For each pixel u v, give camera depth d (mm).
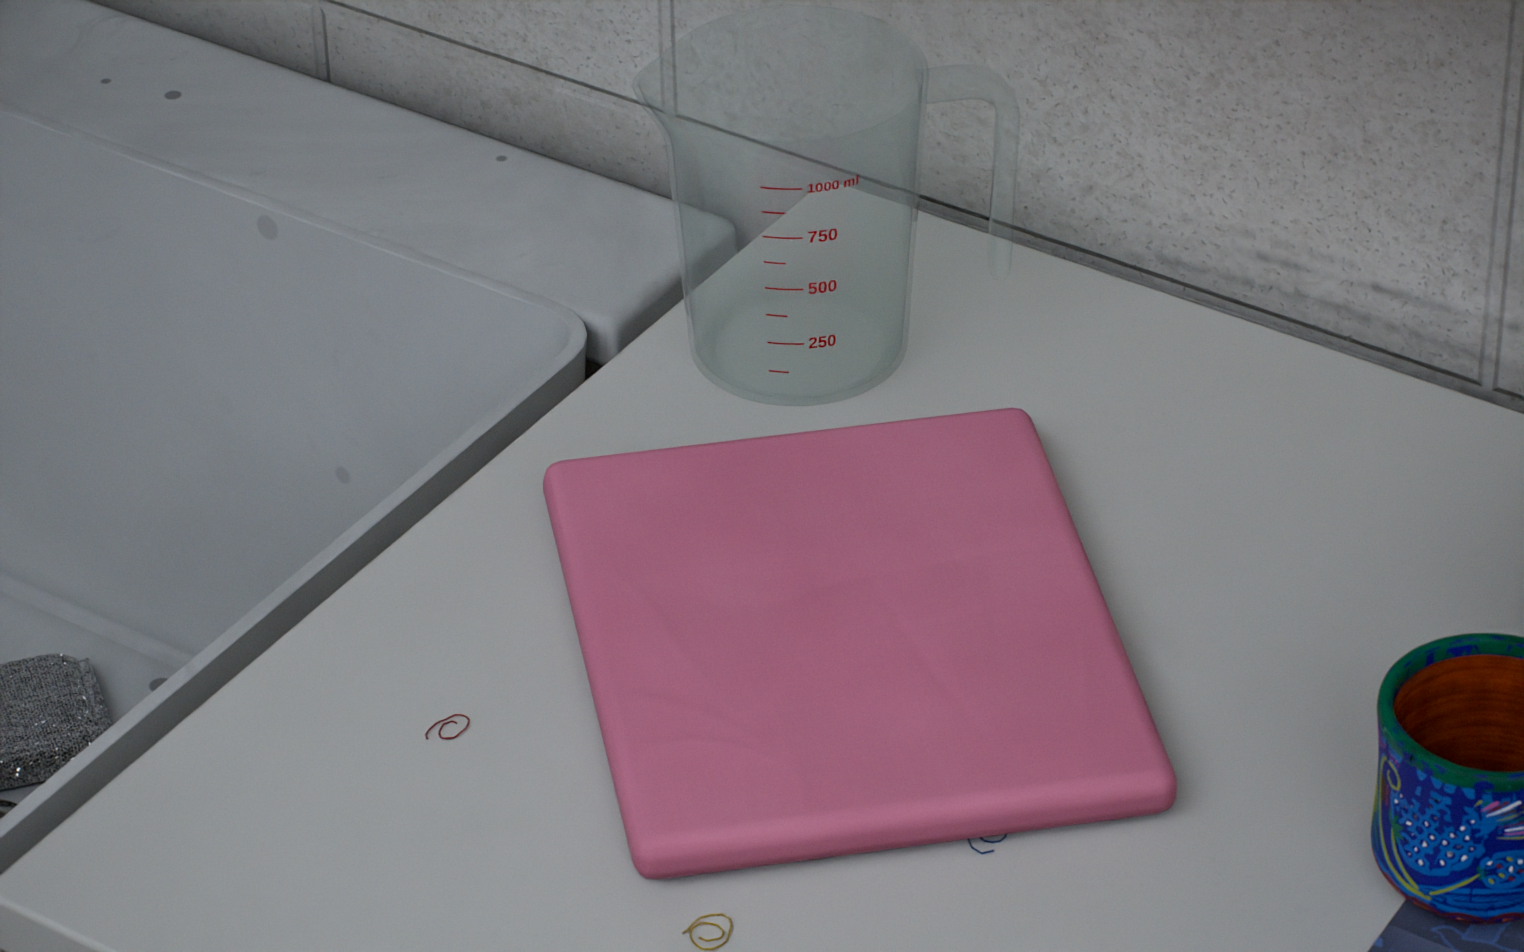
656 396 1986
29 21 2354
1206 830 1737
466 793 1763
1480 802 1629
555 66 2207
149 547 2375
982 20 2033
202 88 2292
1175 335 2019
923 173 2103
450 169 2222
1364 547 1885
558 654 1835
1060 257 2081
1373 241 1970
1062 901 1704
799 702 1768
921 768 1733
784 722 1758
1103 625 1807
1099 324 2027
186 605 2380
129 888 1719
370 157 2233
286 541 2308
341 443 2247
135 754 1876
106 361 2323
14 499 2423
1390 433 1953
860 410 1975
